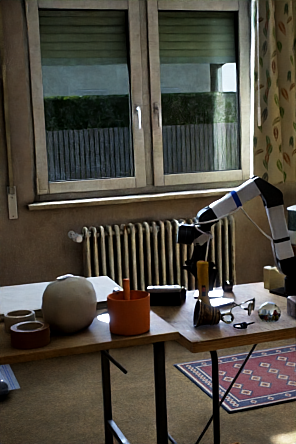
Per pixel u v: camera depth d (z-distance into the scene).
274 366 4.032
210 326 2.346
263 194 2.581
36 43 4.486
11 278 4.543
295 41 4.787
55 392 3.790
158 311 2.549
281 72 4.778
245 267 5.086
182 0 4.765
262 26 4.706
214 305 2.559
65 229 4.619
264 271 2.802
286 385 3.747
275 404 3.522
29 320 2.222
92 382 3.913
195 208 4.901
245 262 5.081
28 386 3.890
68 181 4.670
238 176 5.064
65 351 2.058
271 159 4.774
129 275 4.654
